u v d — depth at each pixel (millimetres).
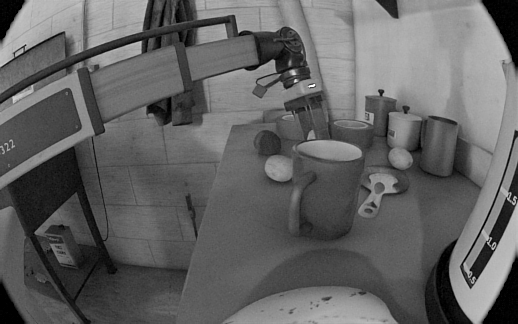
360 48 905
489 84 287
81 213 1262
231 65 412
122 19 897
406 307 159
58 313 881
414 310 153
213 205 351
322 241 265
